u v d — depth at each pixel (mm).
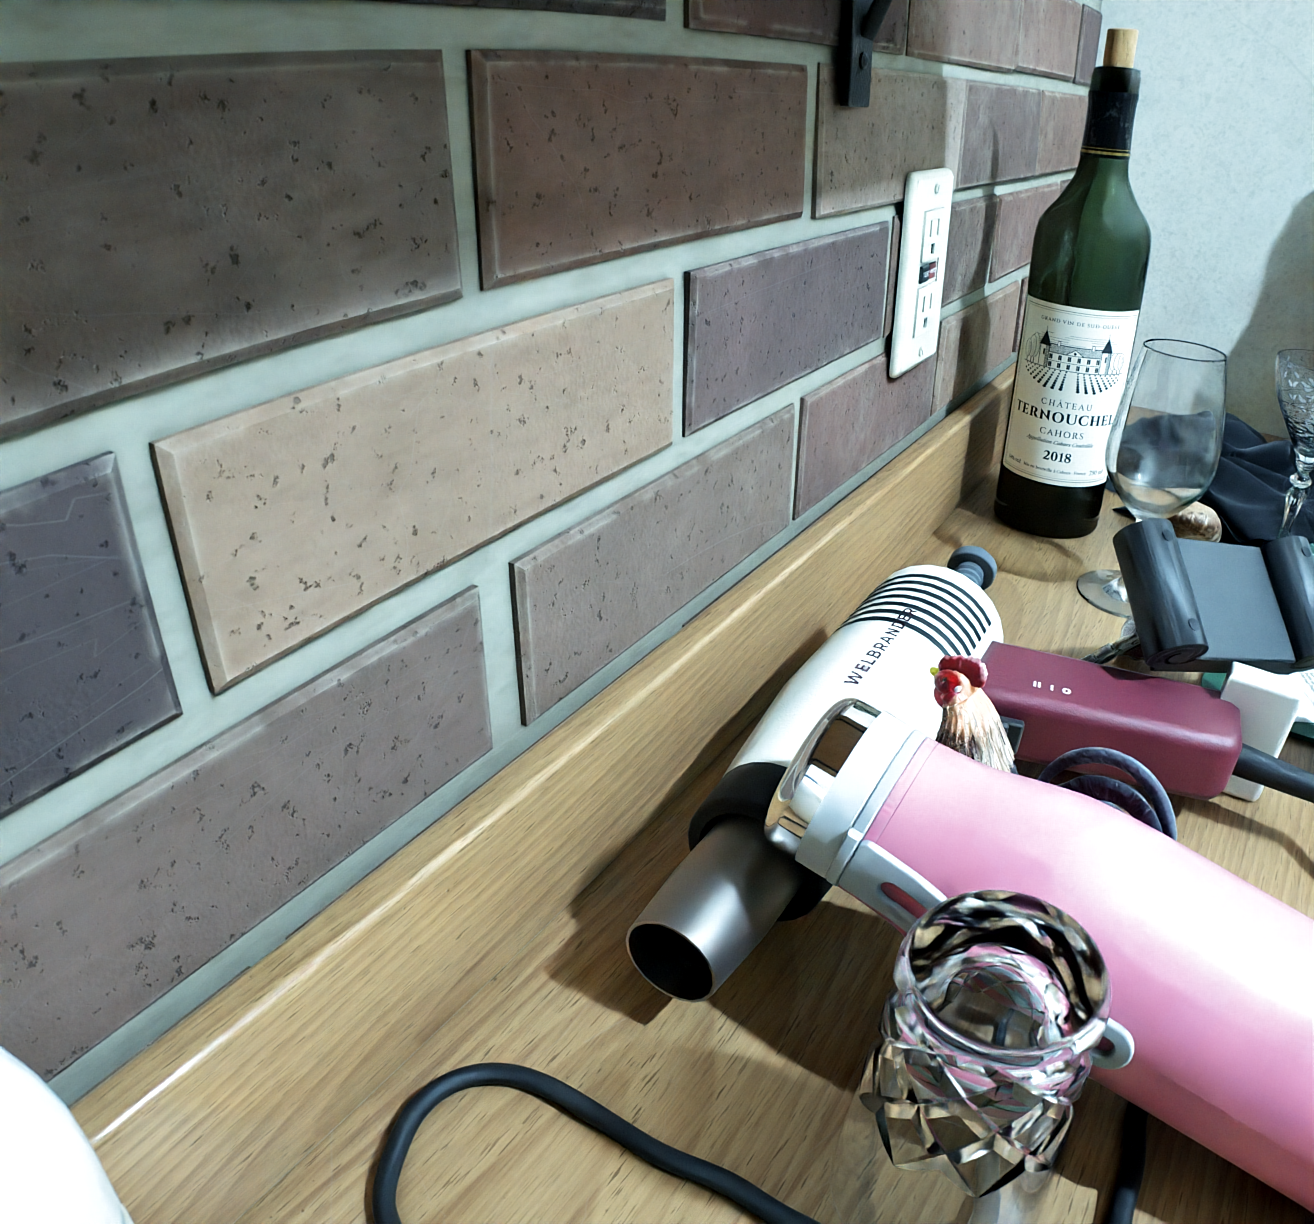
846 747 276
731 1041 310
